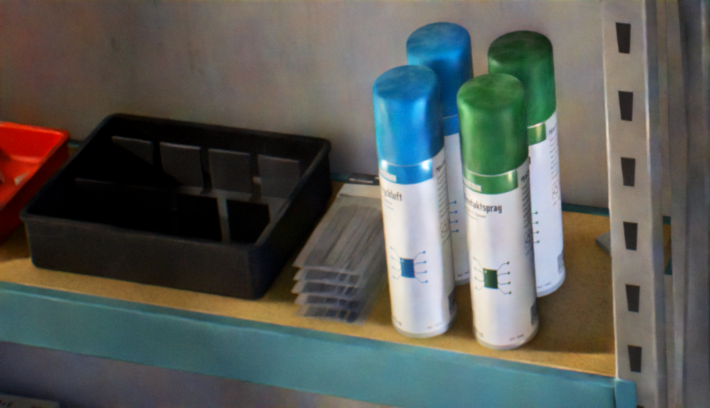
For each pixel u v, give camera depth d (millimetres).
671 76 1706
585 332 1656
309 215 1815
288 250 1771
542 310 1688
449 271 1659
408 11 1815
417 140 1592
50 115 1998
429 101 1589
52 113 1996
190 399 2087
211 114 1933
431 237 1630
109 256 1754
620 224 1529
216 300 1729
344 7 1836
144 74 1940
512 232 1602
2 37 1979
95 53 1949
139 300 1735
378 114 1593
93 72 1959
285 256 1765
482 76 1605
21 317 1767
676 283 1786
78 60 1959
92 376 2119
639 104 1483
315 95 1885
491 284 1617
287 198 1767
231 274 1717
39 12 1952
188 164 1873
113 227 1740
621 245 1537
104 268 1761
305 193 1802
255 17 1872
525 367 1617
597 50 1768
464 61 1660
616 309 1561
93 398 2131
